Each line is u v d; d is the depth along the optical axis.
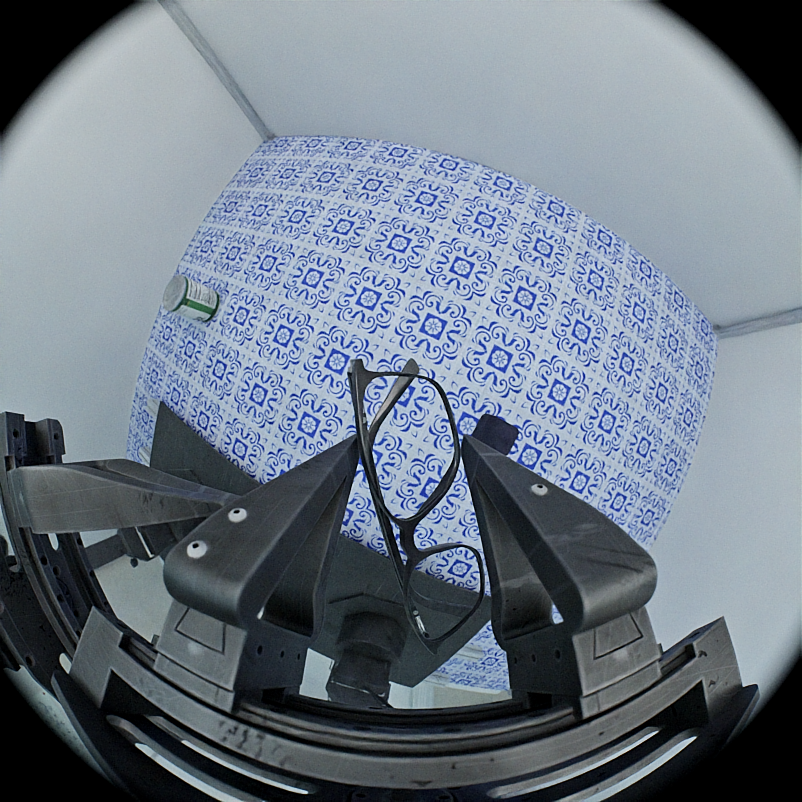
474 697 0.775
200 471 0.429
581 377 0.379
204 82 0.178
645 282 0.353
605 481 0.374
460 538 0.407
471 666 0.405
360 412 0.083
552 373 0.386
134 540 0.267
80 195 0.138
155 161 0.245
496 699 0.750
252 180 0.452
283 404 0.441
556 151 0.268
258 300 0.446
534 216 0.381
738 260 0.153
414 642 0.374
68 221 0.145
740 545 0.137
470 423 0.404
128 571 0.602
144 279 0.403
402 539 0.082
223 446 0.460
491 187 0.389
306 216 0.433
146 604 0.543
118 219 0.255
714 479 0.259
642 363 0.361
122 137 0.136
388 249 0.415
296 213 0.436
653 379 0.357
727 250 0.163
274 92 0.280
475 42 0.121
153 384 0.490
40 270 0.132
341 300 0.426
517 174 0.371
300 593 0.058
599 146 0.206
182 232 0.435
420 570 0.416
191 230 0.457
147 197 0.288
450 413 0.103
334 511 0.078
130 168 0.204
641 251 0.345
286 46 0.151
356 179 0.421
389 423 0.419
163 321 0.484
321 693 0.623
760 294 0.143
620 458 0.370
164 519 0.051
